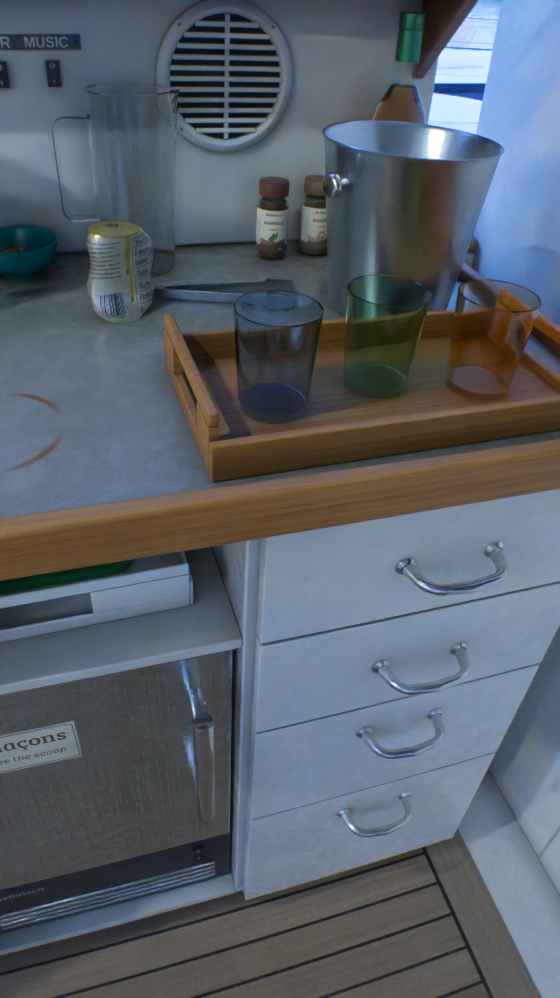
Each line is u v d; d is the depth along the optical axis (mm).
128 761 776
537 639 799
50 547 479
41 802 779
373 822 1003
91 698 684
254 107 864
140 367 676
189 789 856
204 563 740
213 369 668
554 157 921
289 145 908
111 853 907
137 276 745
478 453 564
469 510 613
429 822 1071
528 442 607
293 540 570
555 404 601
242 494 506
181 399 613
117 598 652
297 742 784
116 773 784
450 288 769
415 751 791
